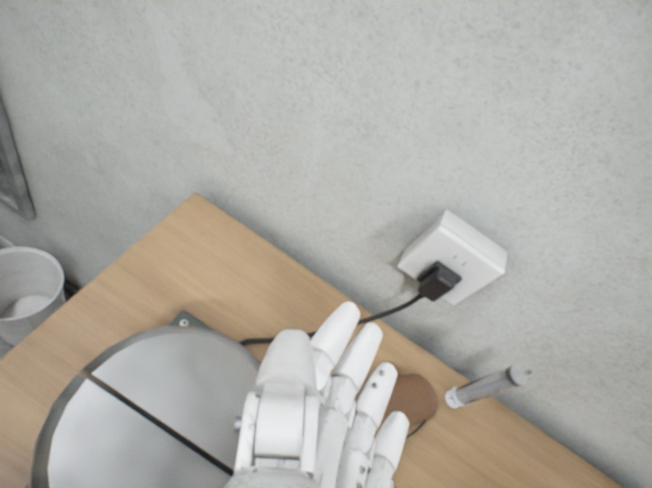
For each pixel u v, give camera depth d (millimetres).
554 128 343
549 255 424
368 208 491
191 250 531
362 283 588
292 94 434
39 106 656
